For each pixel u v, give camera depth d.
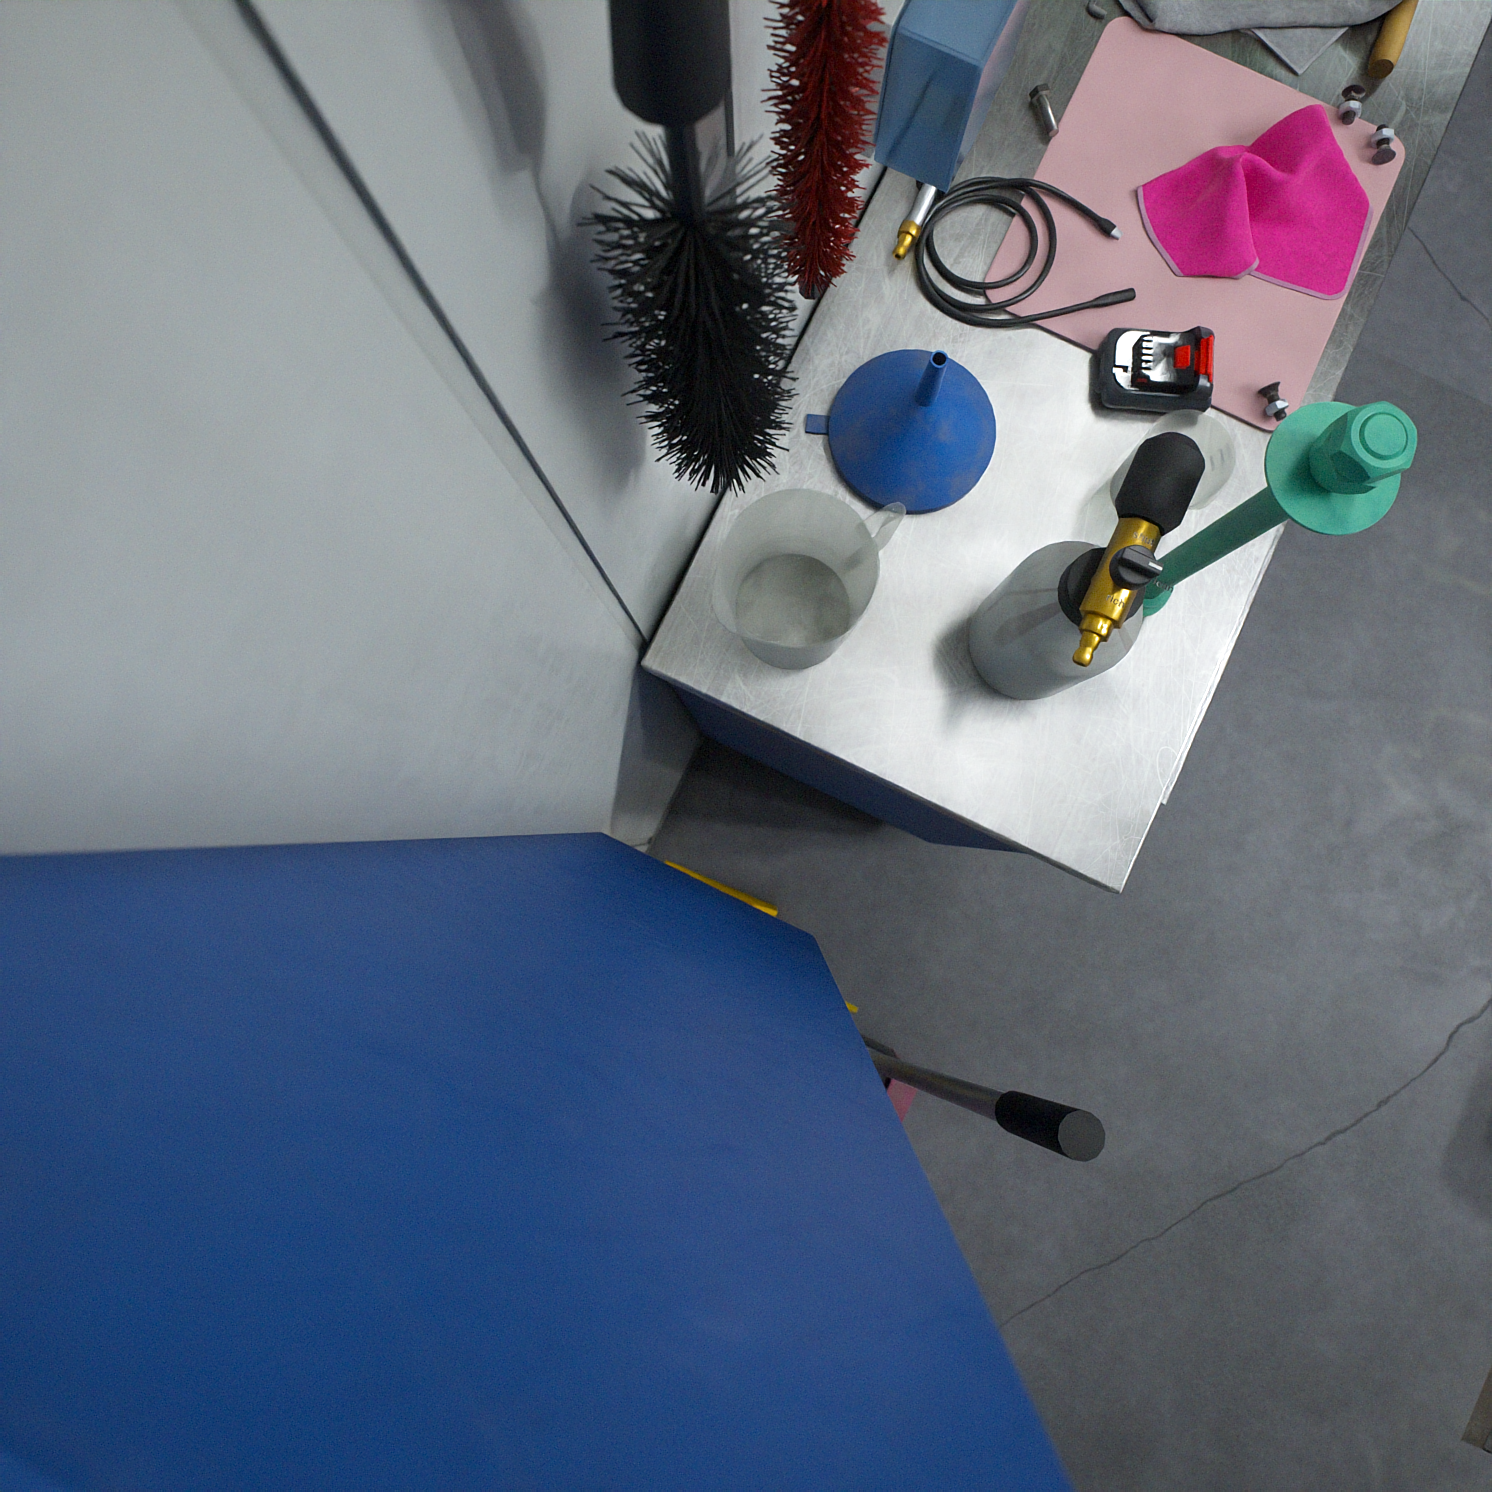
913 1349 0.200
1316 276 0.871
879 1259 0.241
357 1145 0.176
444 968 0.307
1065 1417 1.609
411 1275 0.146
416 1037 0.240
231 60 0.193
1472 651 1.734
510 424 0.394
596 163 0.355
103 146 0.171
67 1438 0.093
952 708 0.839
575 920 0.495
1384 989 1.677
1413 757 1.716
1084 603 0.619
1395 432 0.499
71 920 0.209
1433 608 1.741
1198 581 0.849
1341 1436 1.605
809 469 0.859
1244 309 0.869
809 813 1.707
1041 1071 1.664
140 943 0.215
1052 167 0.882
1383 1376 1.614
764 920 0.978
